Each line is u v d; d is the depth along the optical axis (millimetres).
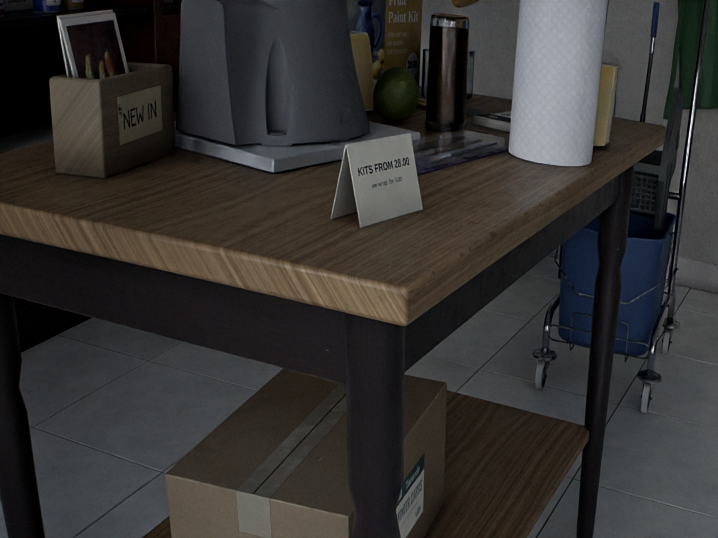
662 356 2923
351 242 826
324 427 1268
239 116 1045
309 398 1340
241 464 1156
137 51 2687
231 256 774
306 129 1090
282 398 1329
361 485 867
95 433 2079
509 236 949
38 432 2047
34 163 986
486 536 1459
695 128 3374
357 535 898
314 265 760
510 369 2688
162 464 2001
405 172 925
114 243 808
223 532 1129
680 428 2488
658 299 2619
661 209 2567
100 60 975
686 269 3558
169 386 2334
